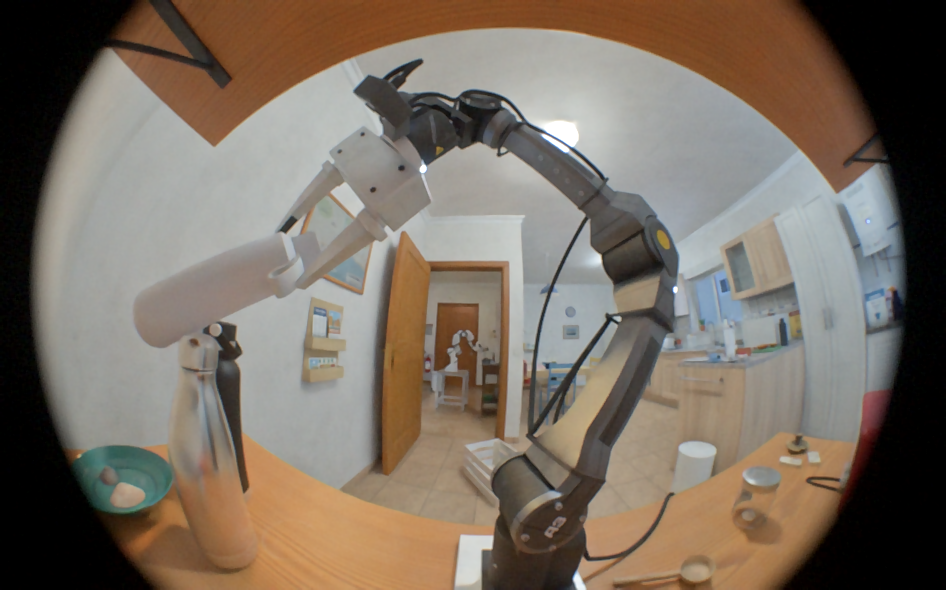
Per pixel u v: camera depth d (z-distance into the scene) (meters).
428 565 0.112
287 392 0.681
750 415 0.438
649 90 0.779
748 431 0.410
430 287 5.789
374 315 1.521
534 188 2.043
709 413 0.710
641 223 0.171
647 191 1.733
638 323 0.170
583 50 0.691
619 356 0.164
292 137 0.639
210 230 0.377
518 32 0.669
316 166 0.834
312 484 0.206
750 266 1.128
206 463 0.057
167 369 0.211
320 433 0.822
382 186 0.170
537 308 5.303
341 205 1.063
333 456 0.866
